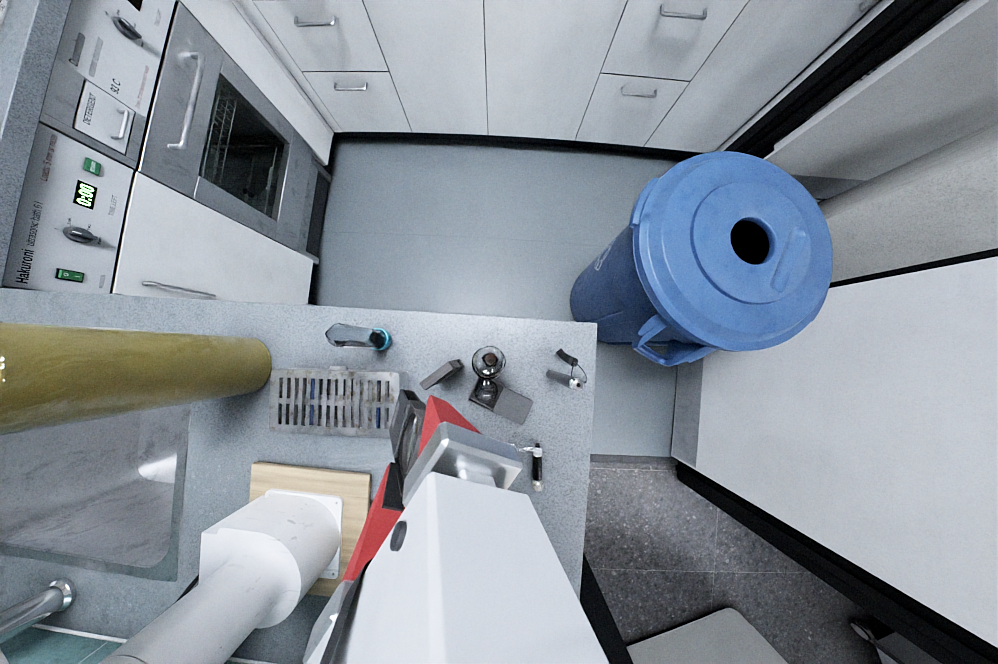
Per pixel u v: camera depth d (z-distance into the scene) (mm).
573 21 754
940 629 439
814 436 656
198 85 631
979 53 621
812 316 552
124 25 501
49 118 431
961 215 615
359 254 1303
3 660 118
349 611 55
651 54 824
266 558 244
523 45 832
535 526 59
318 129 1138
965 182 587
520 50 848
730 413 923
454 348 346
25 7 395
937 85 708
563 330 347
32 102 404
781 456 732
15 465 367
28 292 358
